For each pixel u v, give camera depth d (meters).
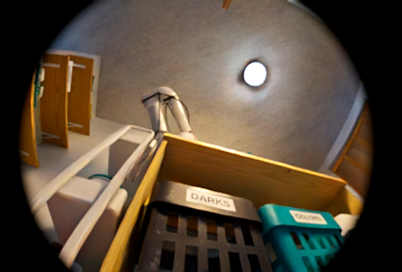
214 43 1.689
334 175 2.048
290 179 0.840
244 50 1.717
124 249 0.306
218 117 2.034
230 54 1.736
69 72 1.032
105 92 1.892
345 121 2.048
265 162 0.794
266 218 0.486
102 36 1.628
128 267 0.427
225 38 1.667
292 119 2.045
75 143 1.341
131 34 1.636
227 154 0.774
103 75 1.808
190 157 0.780
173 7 1.533
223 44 1.693
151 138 0.670
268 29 1.618
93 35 1.617
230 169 0.809
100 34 1.618
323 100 1.935
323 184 0.861
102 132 1.688
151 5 1.517
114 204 0.337
